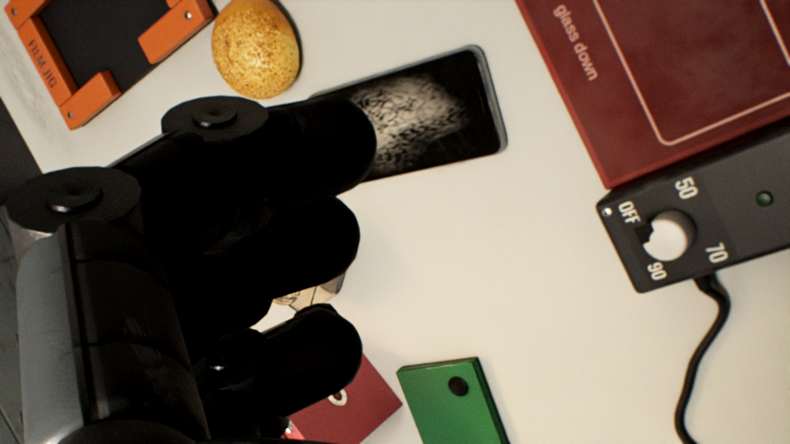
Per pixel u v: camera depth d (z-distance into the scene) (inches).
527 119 25.01
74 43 33.99
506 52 24.62
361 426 30.35
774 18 20.46
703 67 21.71
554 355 27.44
